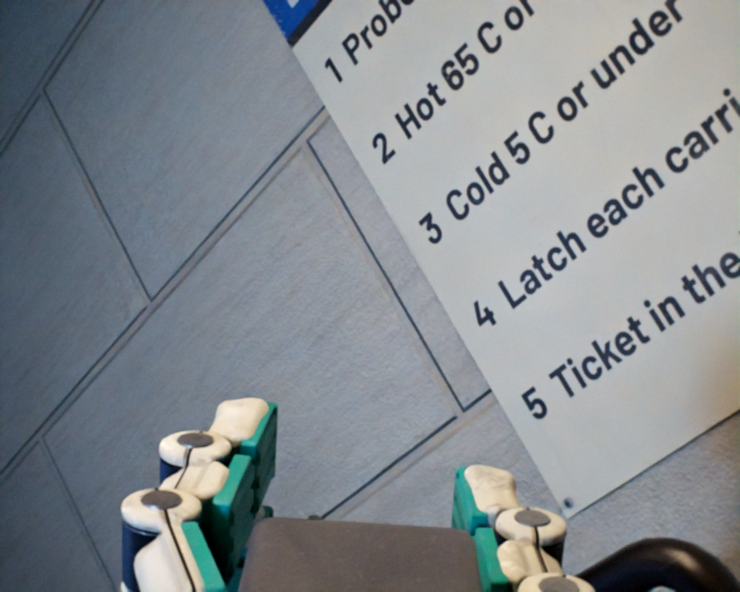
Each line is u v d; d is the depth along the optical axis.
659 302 0.651
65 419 1.029
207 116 0.861
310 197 0.808
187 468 0.262
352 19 0.761
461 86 0.715
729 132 0.611
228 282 0.872
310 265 0.817
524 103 0.688
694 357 0.642
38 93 0.988
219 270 0.876
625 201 0.656
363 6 0.753
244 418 0.285
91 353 0.991
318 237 0.808
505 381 0.725
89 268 0.976
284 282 0.835
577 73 0.663
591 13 0.652
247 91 0.832
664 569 0.367
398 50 0.741
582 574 0.392
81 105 0.953
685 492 0.659
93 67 0.937
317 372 0.827
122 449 0.983
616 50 0.646
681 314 0.644
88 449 1.014
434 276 0.748
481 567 0.258
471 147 0.716
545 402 0.708
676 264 0.641
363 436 0.808
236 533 0.251
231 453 0.276
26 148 1.010
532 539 0.267
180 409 0.927
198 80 0.862
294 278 0.828
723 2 0.603
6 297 1.061
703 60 0.615
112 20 0.914
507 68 0.692
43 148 0.994
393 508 0.800
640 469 0.673
